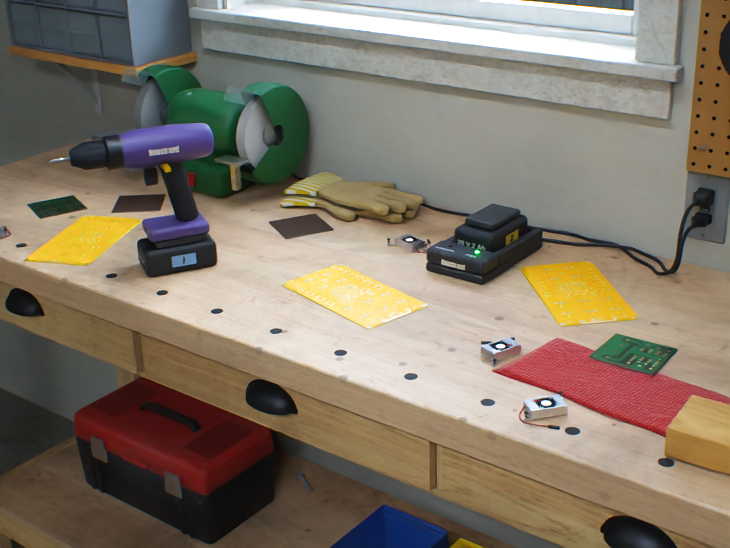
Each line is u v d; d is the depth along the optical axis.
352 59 2.083
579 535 1.403
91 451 2.366
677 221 1.803
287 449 2.612
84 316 1.919
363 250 1.897
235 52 2.262
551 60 1.810
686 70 1.708
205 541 2.224
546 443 1.329
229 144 2.120
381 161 2.141
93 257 1.898
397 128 2.090
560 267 1.803
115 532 2.272
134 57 2.228
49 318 1.990
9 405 3.250
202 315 1.680
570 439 1.336
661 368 1.490
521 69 1.869
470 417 1.389
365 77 2.096
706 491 1.231
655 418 1.367
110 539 2.251
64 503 2.370
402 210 1.993
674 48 1.692
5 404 3.256
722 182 1.728
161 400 2.399
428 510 2.388
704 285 1.728
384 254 1.878
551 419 1.379
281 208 2.098
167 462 2.206
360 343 1.581
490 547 2.193
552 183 1.923
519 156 1.946
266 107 2.058
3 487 2.431
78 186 2.249
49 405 3.209
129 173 2.317
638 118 1.784
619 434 1.343
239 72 2.294
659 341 1.561
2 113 2.861
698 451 1.265
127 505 2.356
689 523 1.227
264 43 2.205
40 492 2.410
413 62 1.999
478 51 1.889
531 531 1.451
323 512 2.314
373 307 1.685
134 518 2.314
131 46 2.219
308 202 2.084
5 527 2.401
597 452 1.308
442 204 2.086
